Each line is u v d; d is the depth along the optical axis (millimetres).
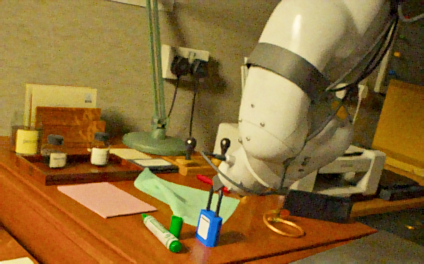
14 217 987
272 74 488
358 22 476
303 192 973
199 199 979
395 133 2116
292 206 981
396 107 2097
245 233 857
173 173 1122
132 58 1364
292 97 481
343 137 528
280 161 527
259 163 575
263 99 498
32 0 1138
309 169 562
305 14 462
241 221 909
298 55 468
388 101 2121
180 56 1404
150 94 1447
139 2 1304
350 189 1468
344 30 467
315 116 512
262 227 899
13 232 1011
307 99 486
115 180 993
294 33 467
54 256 877
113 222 801
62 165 984
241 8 1524
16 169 963
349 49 481
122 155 1185
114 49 1320
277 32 480
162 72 1296
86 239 745
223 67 1573
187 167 1117
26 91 1142
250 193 633
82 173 941
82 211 821
